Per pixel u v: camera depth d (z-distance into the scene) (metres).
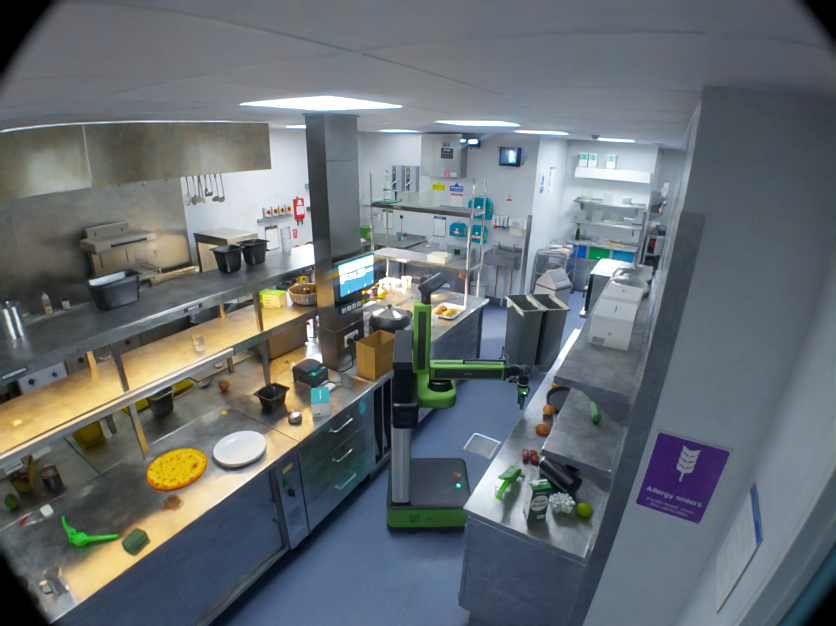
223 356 2.366
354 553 2.650
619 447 1.576
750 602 0.786
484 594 2.050
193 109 1.991
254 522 2.218
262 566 2.325
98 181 2.590
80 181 2.490
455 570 2.558
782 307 0.949
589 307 3.108
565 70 0.869
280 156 5.771
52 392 1.878
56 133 2.289
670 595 1.348
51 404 1.787
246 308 2.965
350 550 2.670
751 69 0.646
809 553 0.682
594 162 6.976
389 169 7.142
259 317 2.581
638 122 2.191
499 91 1.295
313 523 2.621
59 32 0.463
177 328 4.141
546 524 1.835
